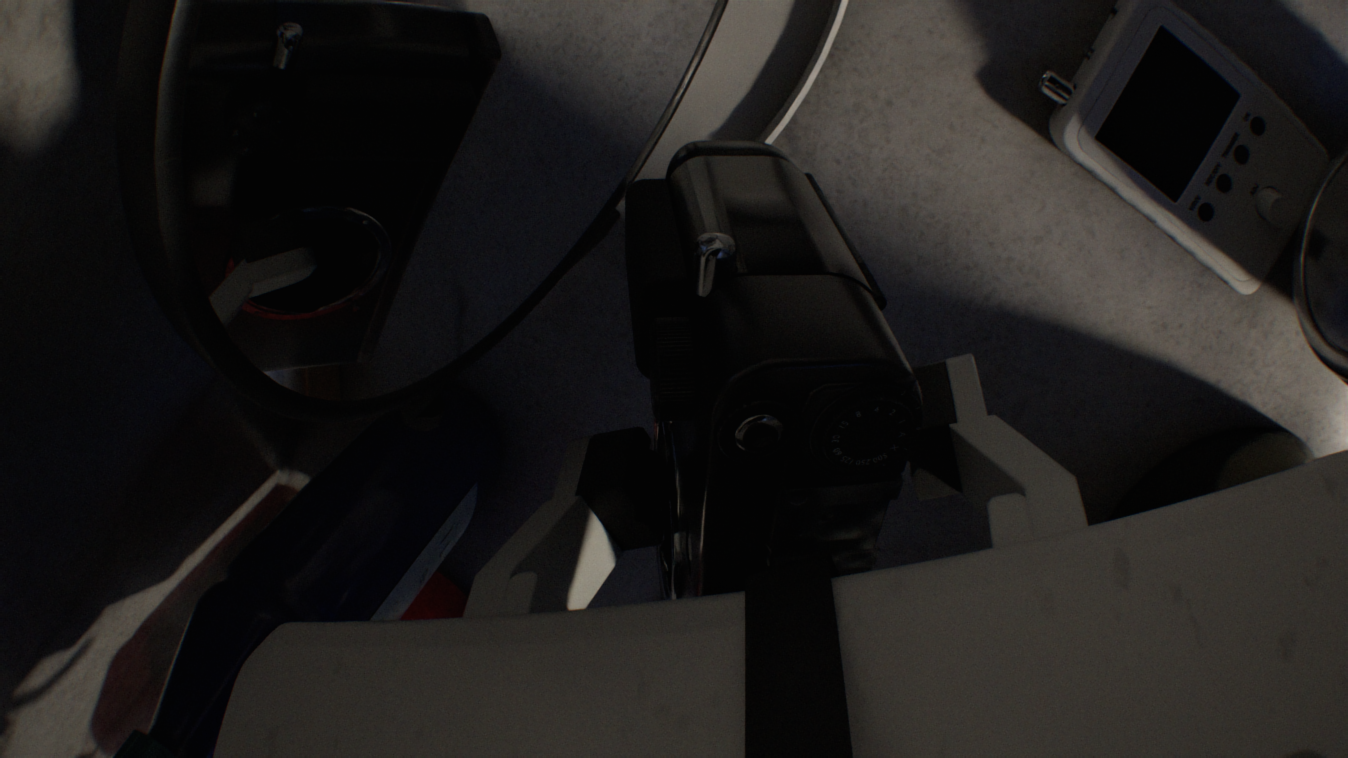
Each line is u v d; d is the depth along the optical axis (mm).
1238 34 208
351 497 289
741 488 113
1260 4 198
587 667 99
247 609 230
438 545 325
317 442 426
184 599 381
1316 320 193
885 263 294
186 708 211
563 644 103
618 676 96
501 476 396
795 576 98
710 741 84
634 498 140
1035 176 262
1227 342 265
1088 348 286
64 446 192
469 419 358
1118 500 313
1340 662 54
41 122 115
